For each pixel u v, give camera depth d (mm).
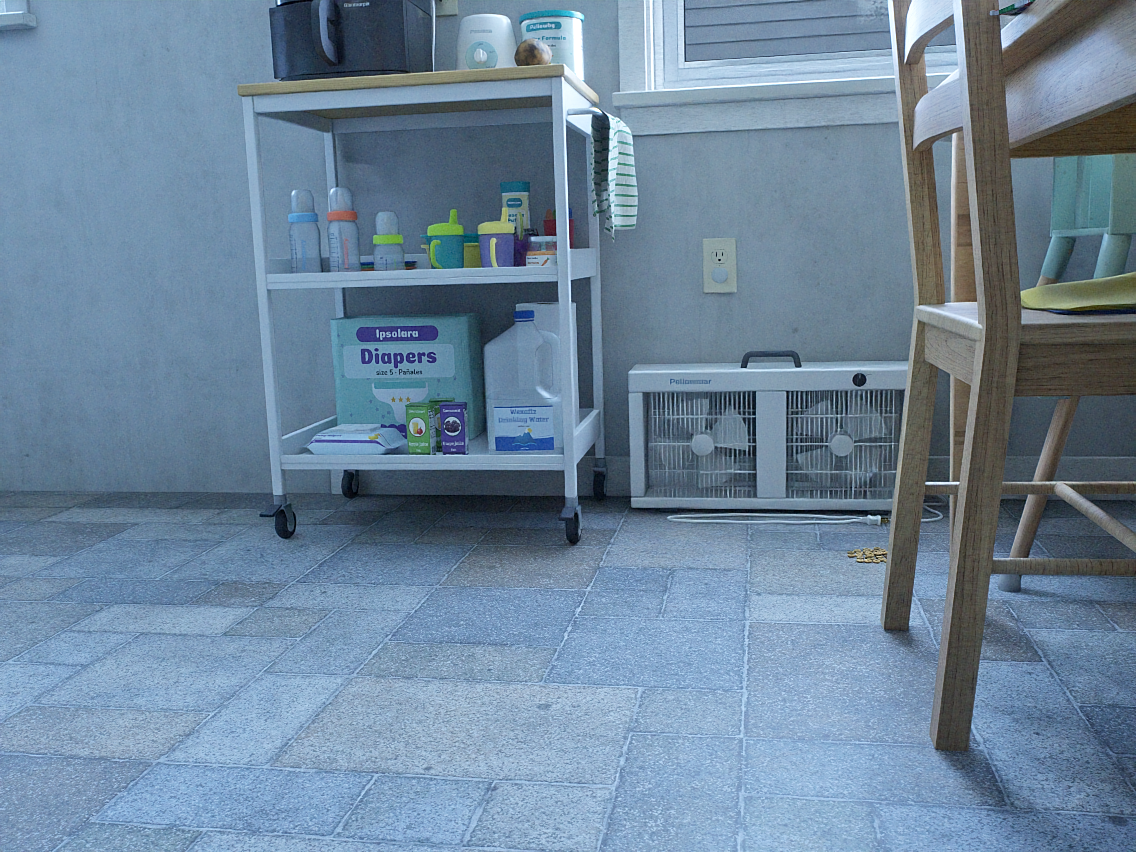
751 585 1730
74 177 2495
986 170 1050
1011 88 1223
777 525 2094
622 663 1422
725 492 2247
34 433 2623
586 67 2255
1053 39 1030
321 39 1934
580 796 1079
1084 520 2057
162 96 2426
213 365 2512
